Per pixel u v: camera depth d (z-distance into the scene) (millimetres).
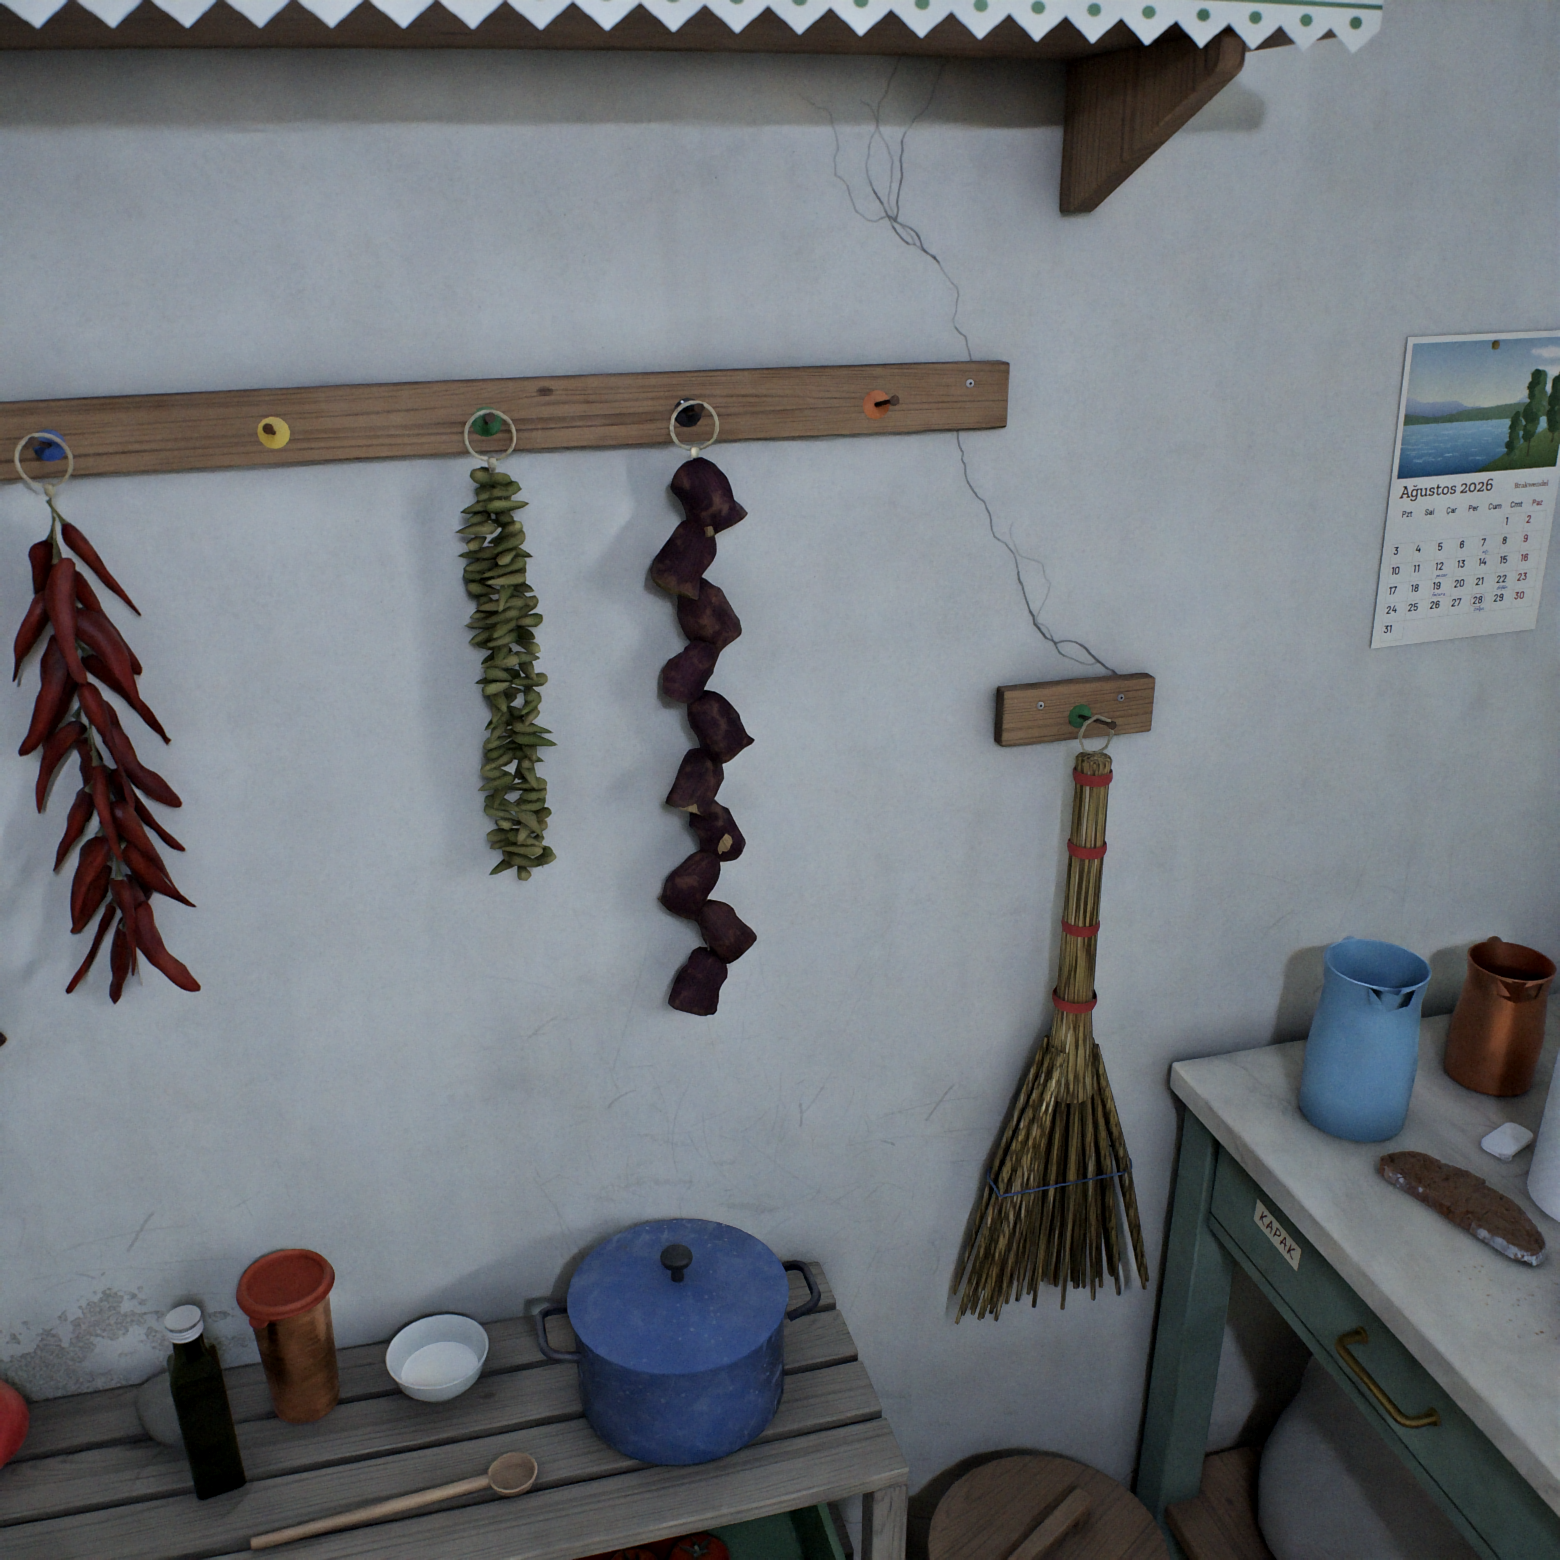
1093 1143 1595
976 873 1519
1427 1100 1582
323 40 1034
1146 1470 1875
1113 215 1300
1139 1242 1663
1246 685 1524
